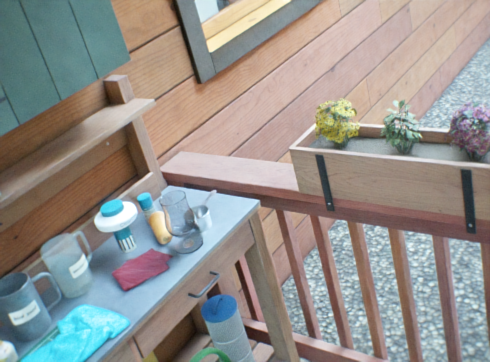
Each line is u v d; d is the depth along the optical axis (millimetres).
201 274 1780
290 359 2218
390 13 3570
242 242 1920
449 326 1931
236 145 2573
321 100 3069
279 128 2807
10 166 1765
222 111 2479
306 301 2272
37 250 1865
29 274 1745
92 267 1842
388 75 3634
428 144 1674
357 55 3312
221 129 2486
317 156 1722
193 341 2446
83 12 1645
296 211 1992
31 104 1551
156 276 1725
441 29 4203
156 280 1709
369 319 2126
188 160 2222
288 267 2989
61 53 1604
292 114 2879
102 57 1709
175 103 2265
